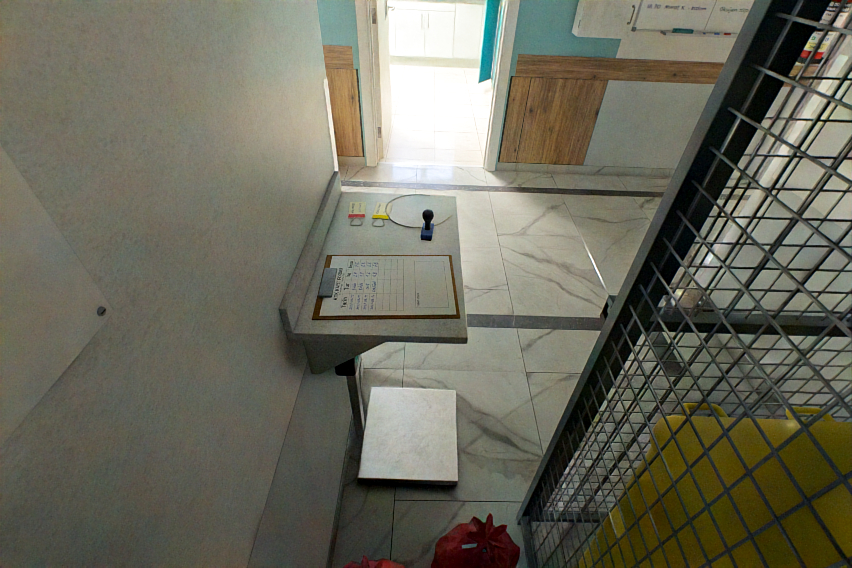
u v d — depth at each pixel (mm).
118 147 375
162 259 442
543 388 1935
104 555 374
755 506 678
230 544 627
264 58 699
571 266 2652
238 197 616
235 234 610
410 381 1933
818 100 1709
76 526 342
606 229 3002
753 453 748
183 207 477
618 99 3261
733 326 790
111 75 365
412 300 926
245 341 655
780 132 557
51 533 319
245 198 640
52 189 310
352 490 1553
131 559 410
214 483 571
